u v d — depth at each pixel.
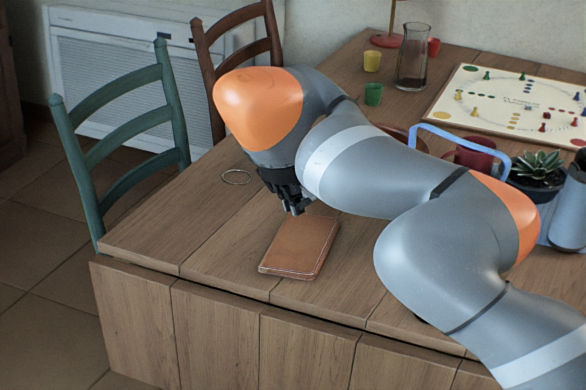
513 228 1.014
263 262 1.561
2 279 2.579
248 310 1.522
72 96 2.989
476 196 1.035
